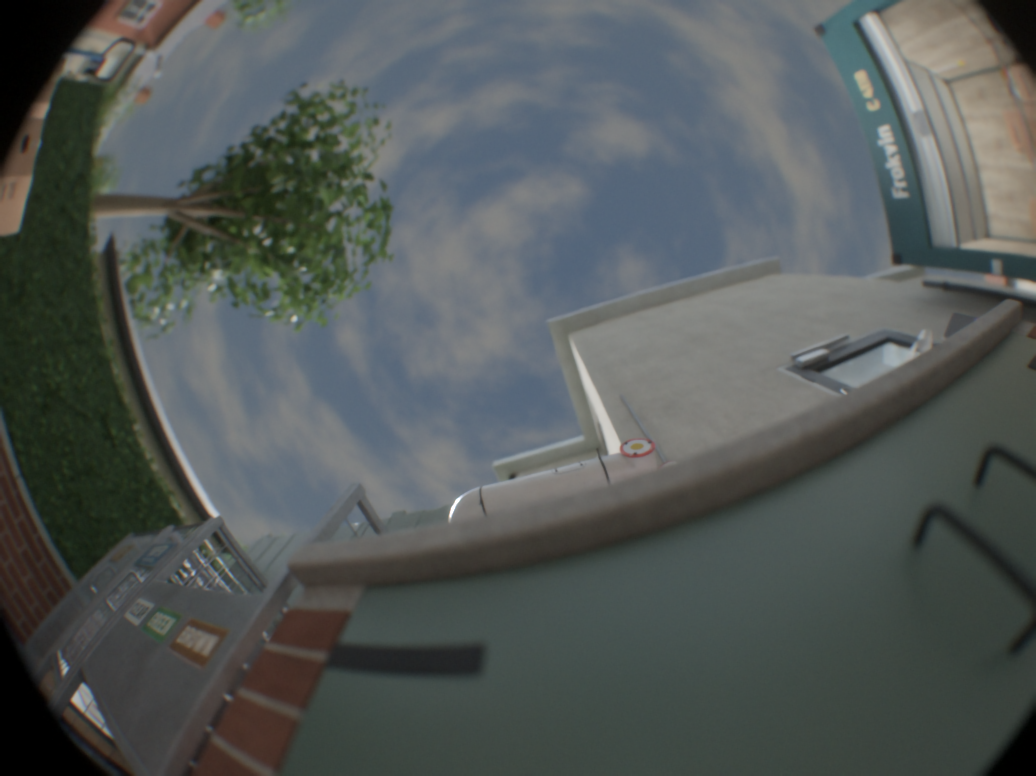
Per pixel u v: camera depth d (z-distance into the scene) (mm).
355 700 163
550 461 5732
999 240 1099
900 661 73
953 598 75
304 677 180
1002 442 113
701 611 177
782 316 2420
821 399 1183
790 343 1853
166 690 113
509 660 187
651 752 103
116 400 895
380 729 139
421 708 157
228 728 108
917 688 52
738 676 126
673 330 3123
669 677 143
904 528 141
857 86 1098
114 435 848
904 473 178
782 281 3817
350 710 154
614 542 278
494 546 280
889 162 1252
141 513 908
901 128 970
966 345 212
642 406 1793
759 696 109
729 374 1773
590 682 157
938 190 960
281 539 1580
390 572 297
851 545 160
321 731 132
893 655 80
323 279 3736
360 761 113
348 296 4305
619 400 1977
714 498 264
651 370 2277
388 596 275
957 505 119
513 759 116
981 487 109
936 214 1073
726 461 265
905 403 236
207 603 272
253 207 2413
